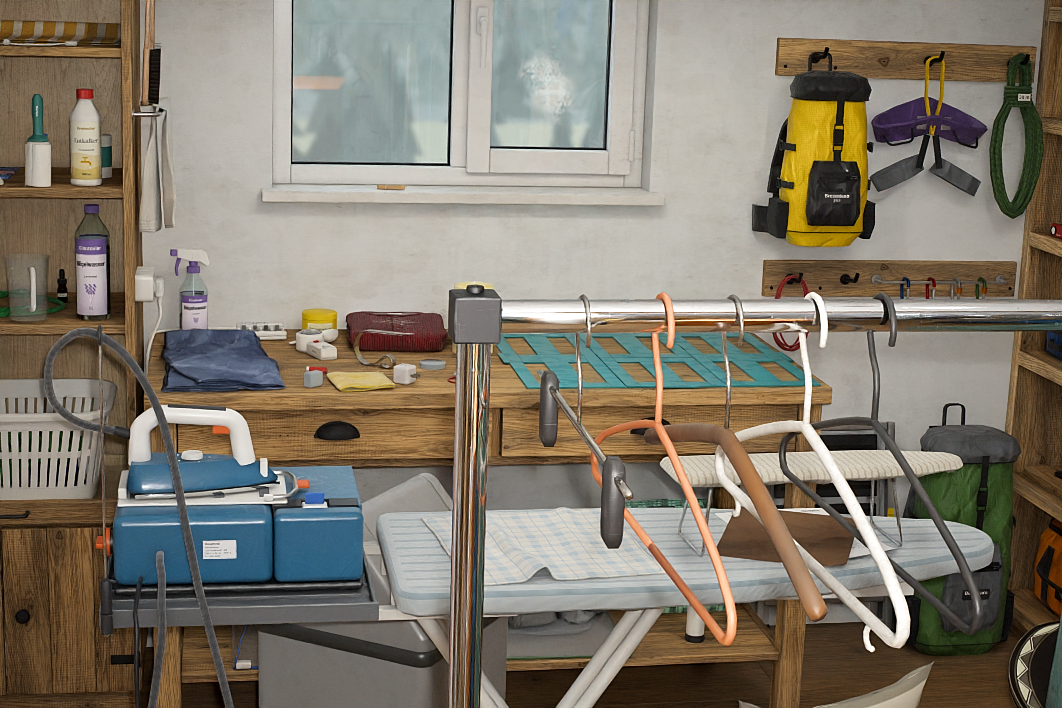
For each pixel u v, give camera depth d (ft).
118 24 13.583
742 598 8.720
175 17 13.914
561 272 14.963
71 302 13.780
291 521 8.517
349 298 14.681
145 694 14.059
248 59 14.092
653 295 15.158
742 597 8.718
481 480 4.060
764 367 13.796
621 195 14.709
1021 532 16.168
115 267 14.226
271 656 10.387
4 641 13.298
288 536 8.530
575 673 14.815
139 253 13.753
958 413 15.939
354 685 10.157
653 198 14.760
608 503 3.689
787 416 13.262
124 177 12.713
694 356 14.041
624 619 9.393
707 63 14.784
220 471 8.730
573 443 13.000
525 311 3.985
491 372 13.298
